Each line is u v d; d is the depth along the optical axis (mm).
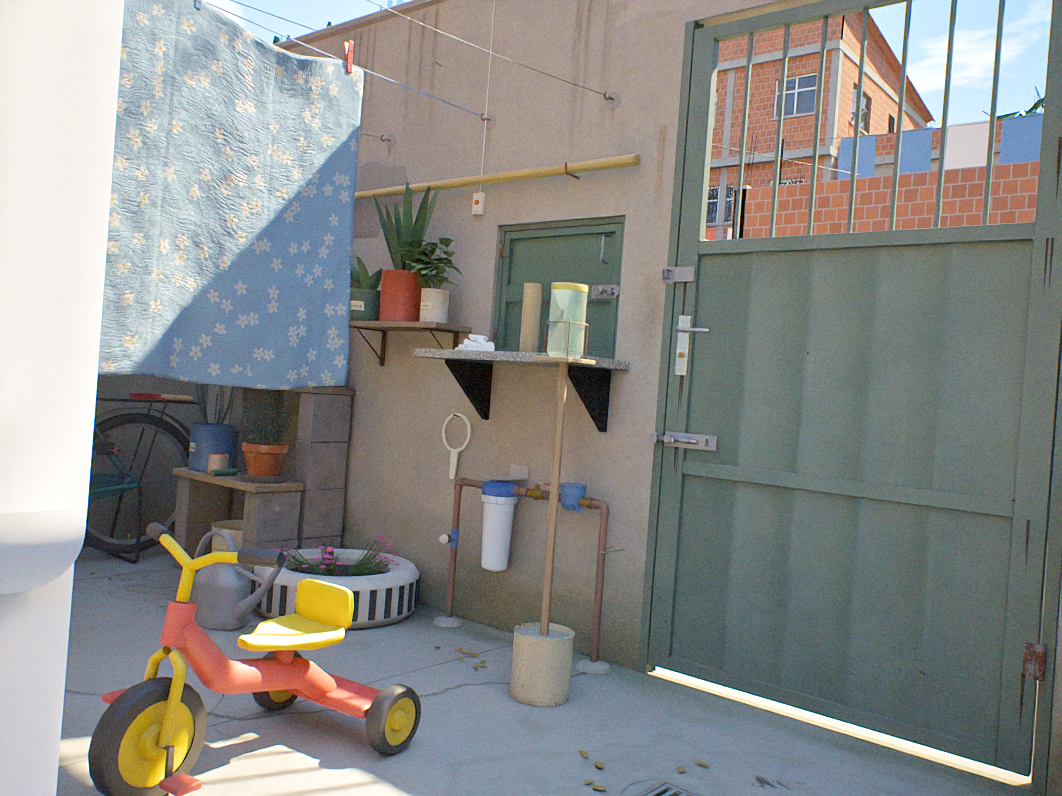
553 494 2425
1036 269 2093
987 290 2173
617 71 2885
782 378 2493
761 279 2547
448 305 3193
